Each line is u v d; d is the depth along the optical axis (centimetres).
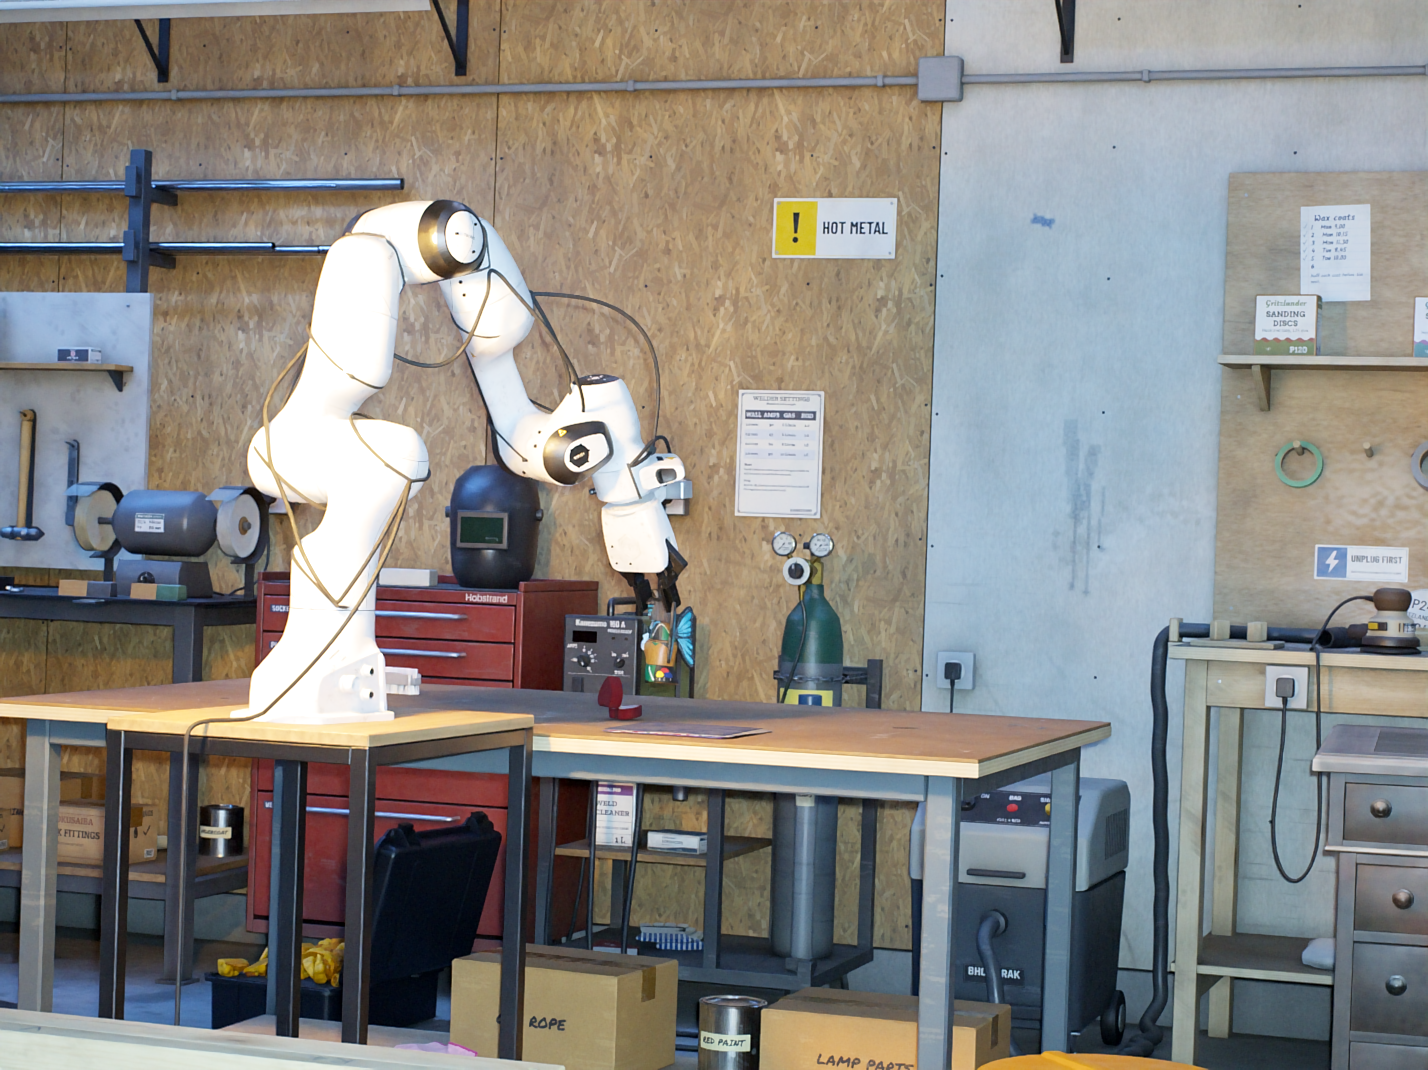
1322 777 618.0
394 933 569.2
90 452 696.7
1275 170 621.8
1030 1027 572.3
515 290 378.2
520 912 378.6
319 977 573.8
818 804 621.8
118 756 351.0
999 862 573.2
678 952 626.3
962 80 642.7
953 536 645.4
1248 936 616.9
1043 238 638.8
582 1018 439.0
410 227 369.0
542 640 637.5
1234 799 616.8
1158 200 630.2
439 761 392.8
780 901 624.1
